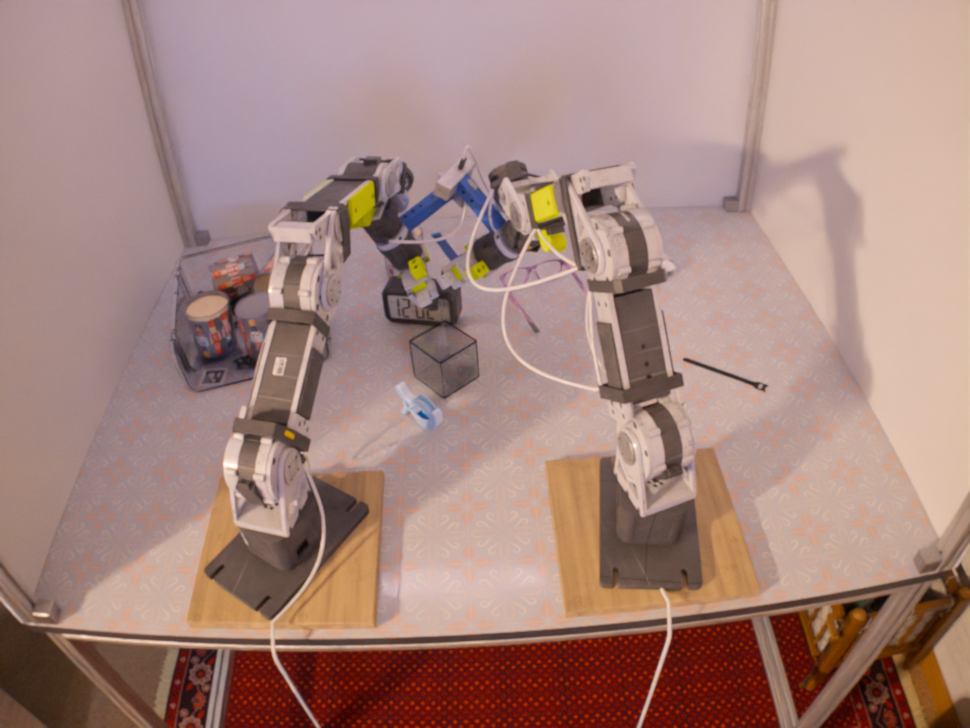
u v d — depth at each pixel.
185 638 0.847
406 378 1.203
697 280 1.384
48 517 0.950
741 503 0.974
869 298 1.082
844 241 1.150
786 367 1.182
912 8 0.823
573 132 1.483
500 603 0.877
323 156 1.488
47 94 0.961
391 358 1.243
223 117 1.410
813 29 1.139
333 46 1.332
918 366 0.946
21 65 0.876
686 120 1.470
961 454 0.840
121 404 1.182
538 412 1.130
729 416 1.103
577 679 1.687
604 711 1.616
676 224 1.549
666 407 0.835
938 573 0.854
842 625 1.396
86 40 1.069
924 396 0.933
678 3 1.300
